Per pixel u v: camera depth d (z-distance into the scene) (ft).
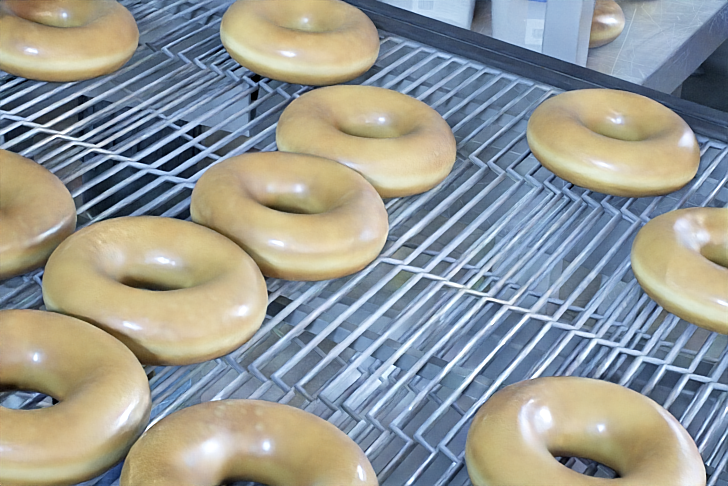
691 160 2.812
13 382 2.038
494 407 2.036
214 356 2.169
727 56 12.642
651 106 2.924
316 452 1.911
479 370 2.283
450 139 2.720
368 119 2.784
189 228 2.306
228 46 3.029
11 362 2.025
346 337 2.348
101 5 2.972
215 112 2.882
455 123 3.333
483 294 2.469
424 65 3.316
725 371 3.340
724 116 3.121
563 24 3.591
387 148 2.630
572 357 2.738
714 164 2.989
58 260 2.199
